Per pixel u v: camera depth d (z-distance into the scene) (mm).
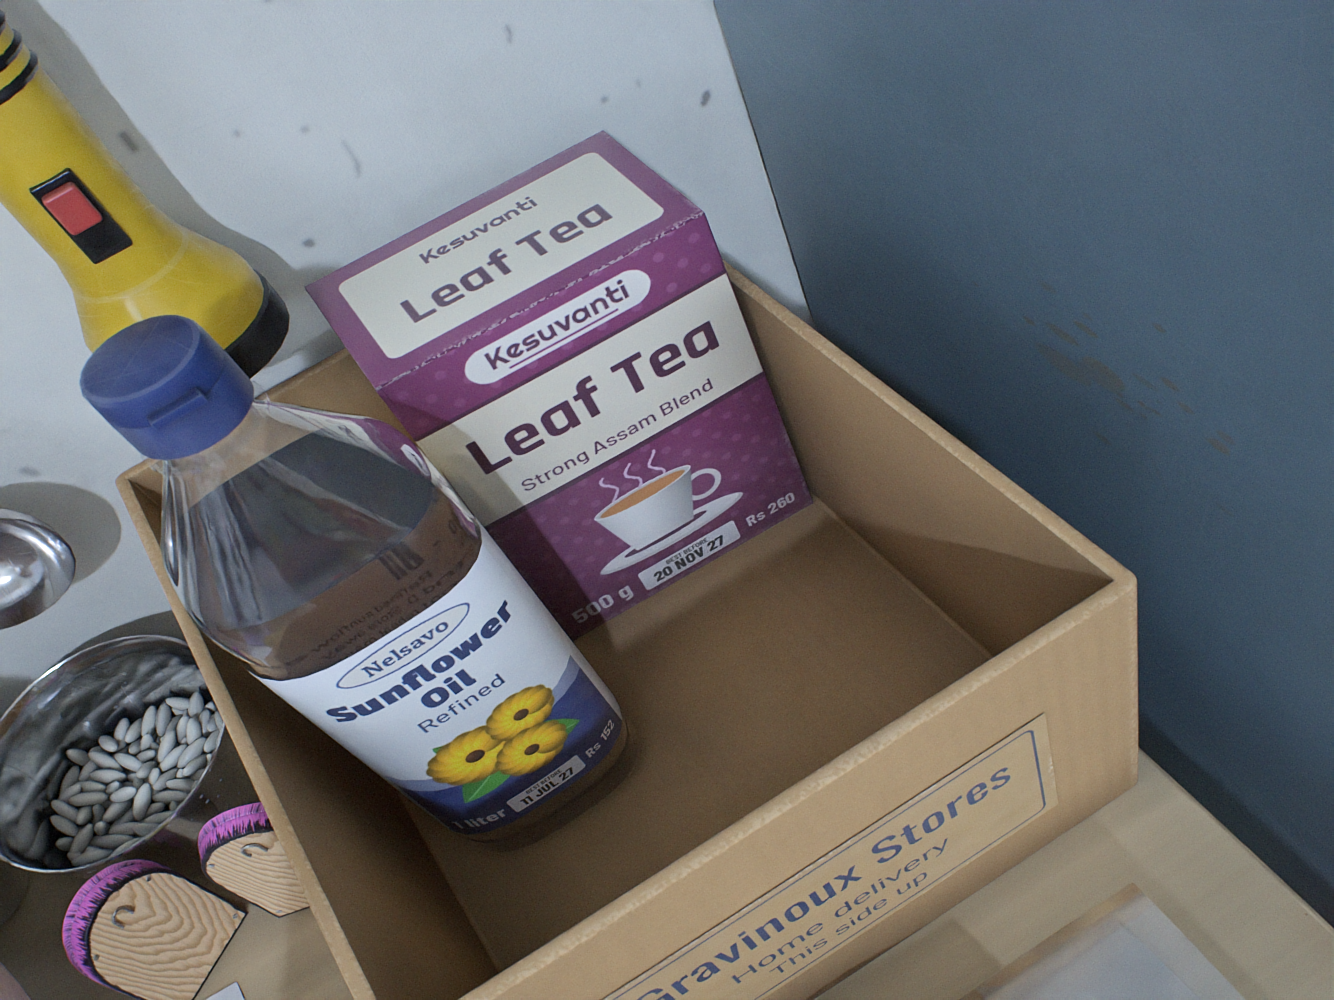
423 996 363
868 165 470
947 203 435
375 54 458
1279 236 299
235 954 508
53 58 406
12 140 363
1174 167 317
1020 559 397
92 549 544
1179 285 349
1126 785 449
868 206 494
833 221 534
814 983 426
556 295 420
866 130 452
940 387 552
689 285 444
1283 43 257
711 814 486
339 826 410
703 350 468
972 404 533
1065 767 407
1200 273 337
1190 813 445
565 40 491
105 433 510
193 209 465
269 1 428
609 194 445
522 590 410
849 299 578
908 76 402
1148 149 321
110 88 421
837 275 571
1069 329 419
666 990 366
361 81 463
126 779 559
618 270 425
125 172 402
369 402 515
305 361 532
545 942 471
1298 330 316
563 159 466
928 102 402
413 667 386
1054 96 341
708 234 433
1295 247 297
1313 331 311
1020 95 355
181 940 488
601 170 455
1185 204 323
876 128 445
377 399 516
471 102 489
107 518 538
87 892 455
